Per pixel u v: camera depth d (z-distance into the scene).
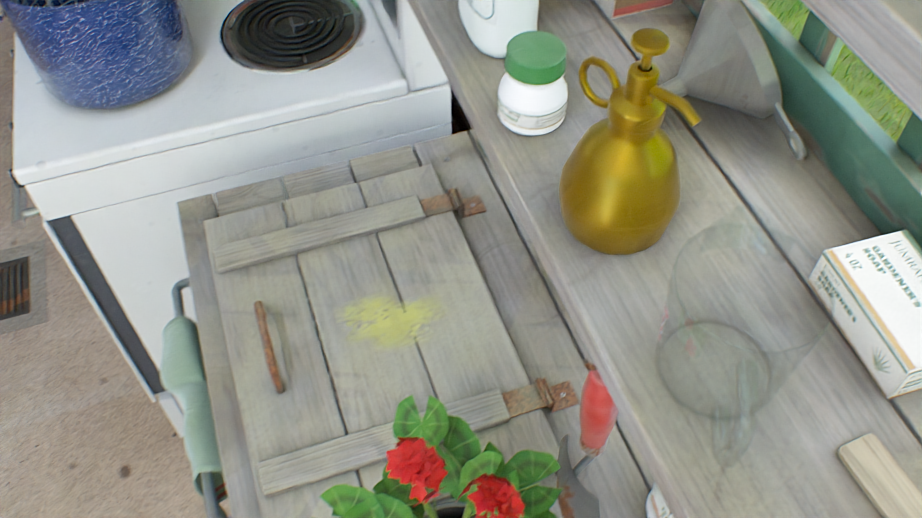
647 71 0.478
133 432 1.877
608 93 0.647
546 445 0.911
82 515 1.753
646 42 0.447
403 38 1.213
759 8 0.635
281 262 1.072
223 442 0.936
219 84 1.258
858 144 0.557
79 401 1.926
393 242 1.093
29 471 1.815
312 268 1.066
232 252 1.070
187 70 1.280
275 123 1.236
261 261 1.069
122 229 1.293
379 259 1.075
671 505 0.452
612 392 0.498
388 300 1.034
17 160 1.157
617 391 0.489
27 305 2.099
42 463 1.827
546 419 0.954
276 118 1.229
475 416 0.923
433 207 1.129
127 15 1.105
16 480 1.801
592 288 0.528
